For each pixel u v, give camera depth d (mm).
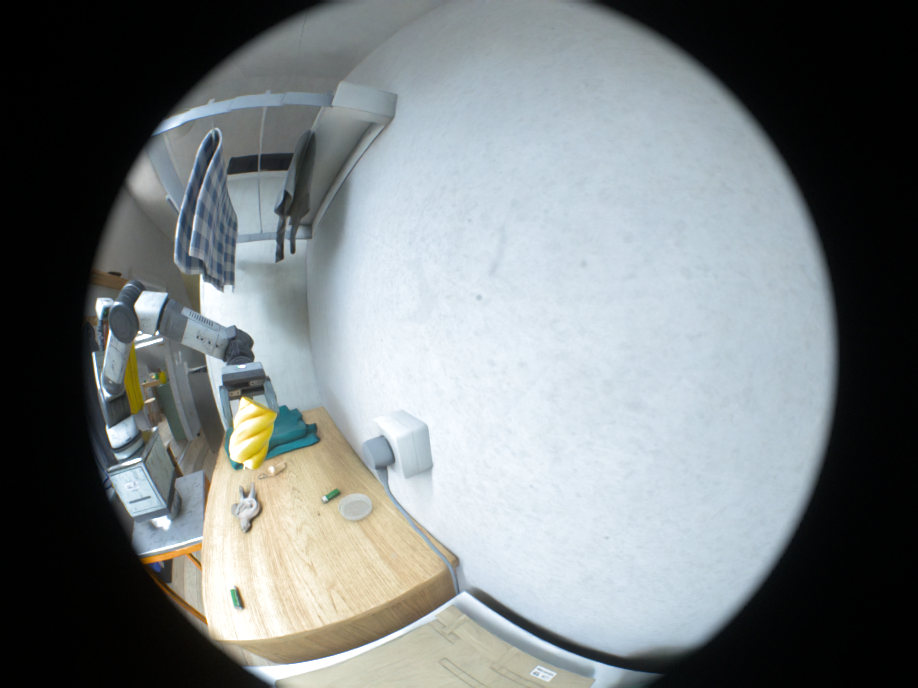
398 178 239
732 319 59
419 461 271
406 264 251
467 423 220
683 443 85
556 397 148
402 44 172
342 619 152
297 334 888
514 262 153
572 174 106
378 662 92
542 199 126
